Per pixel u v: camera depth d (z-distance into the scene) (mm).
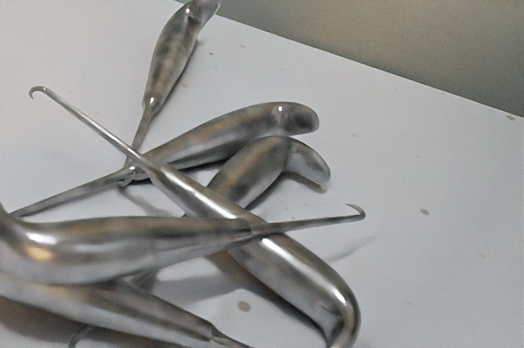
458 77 587
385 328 318
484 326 331
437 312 333
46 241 255
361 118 468
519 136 490
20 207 336
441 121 486
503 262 373
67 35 482
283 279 306
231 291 318
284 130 409
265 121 402
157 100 416
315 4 600
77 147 383
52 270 254
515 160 463
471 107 512
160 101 418
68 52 464
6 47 454
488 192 425
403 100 501
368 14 590
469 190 423
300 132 406
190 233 284
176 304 306
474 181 432
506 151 470
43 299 271
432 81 594
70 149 380
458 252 373
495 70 576
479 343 322
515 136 489
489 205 414
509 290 356
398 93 508
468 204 411
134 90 441
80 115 347
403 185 414
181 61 451
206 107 442
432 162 441
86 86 434
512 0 553
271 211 370
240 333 300
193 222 289
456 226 391
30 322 283
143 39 499
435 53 585
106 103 423
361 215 338
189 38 470
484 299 347
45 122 396
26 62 444
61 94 422
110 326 276
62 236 257
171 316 277
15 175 354
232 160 367
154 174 332
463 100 519
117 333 287
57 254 254
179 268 324
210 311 306
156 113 425
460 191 420
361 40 600
